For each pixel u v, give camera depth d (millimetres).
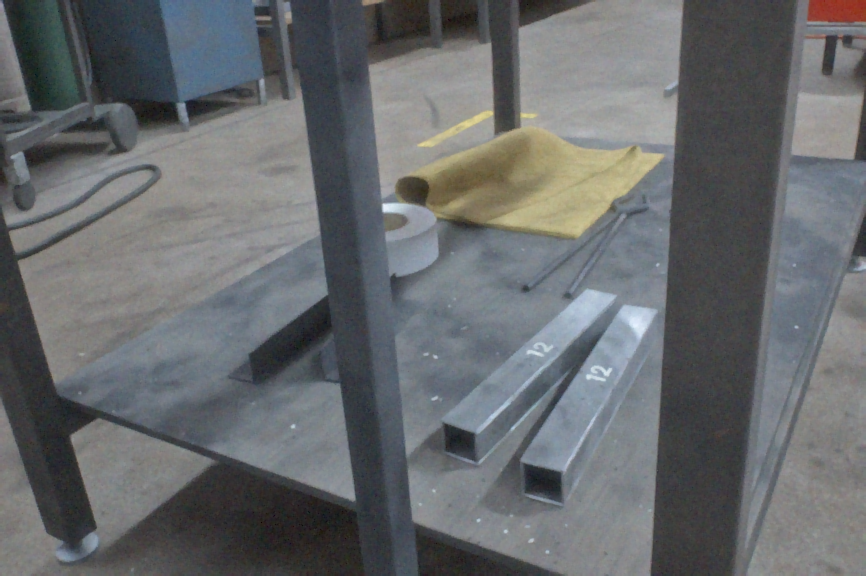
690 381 454
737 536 479
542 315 992
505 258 1155
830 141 2277
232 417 835
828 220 1203
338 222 413
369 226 417
